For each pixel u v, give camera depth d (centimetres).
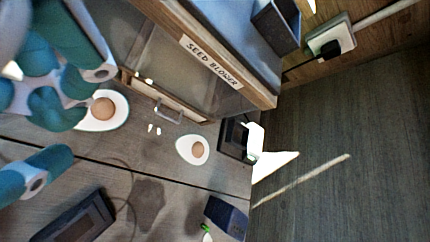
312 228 41.6
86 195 27.3
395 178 32.7
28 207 23.1
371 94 41.0
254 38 19.7
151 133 35.6
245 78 19.4
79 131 27.7
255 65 19.1
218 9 16.0
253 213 58.3
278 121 63.3
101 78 8.7
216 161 46.5
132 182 32.0
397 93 36.9
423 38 35.1
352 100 44.1
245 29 18.7
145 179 33.6
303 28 39.5
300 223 44.4
